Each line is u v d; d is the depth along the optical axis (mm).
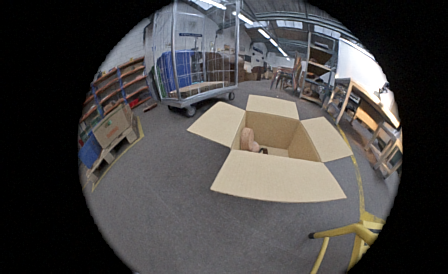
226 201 314
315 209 265
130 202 218
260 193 120
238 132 298
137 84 1853
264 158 199
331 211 238
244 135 354
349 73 547
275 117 395
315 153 238
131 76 1375
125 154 432
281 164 183
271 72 6600
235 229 243
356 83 352
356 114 905
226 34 3404
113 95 1017
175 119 784
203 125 253
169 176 367
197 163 431
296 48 5441
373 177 266
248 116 420
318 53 896
